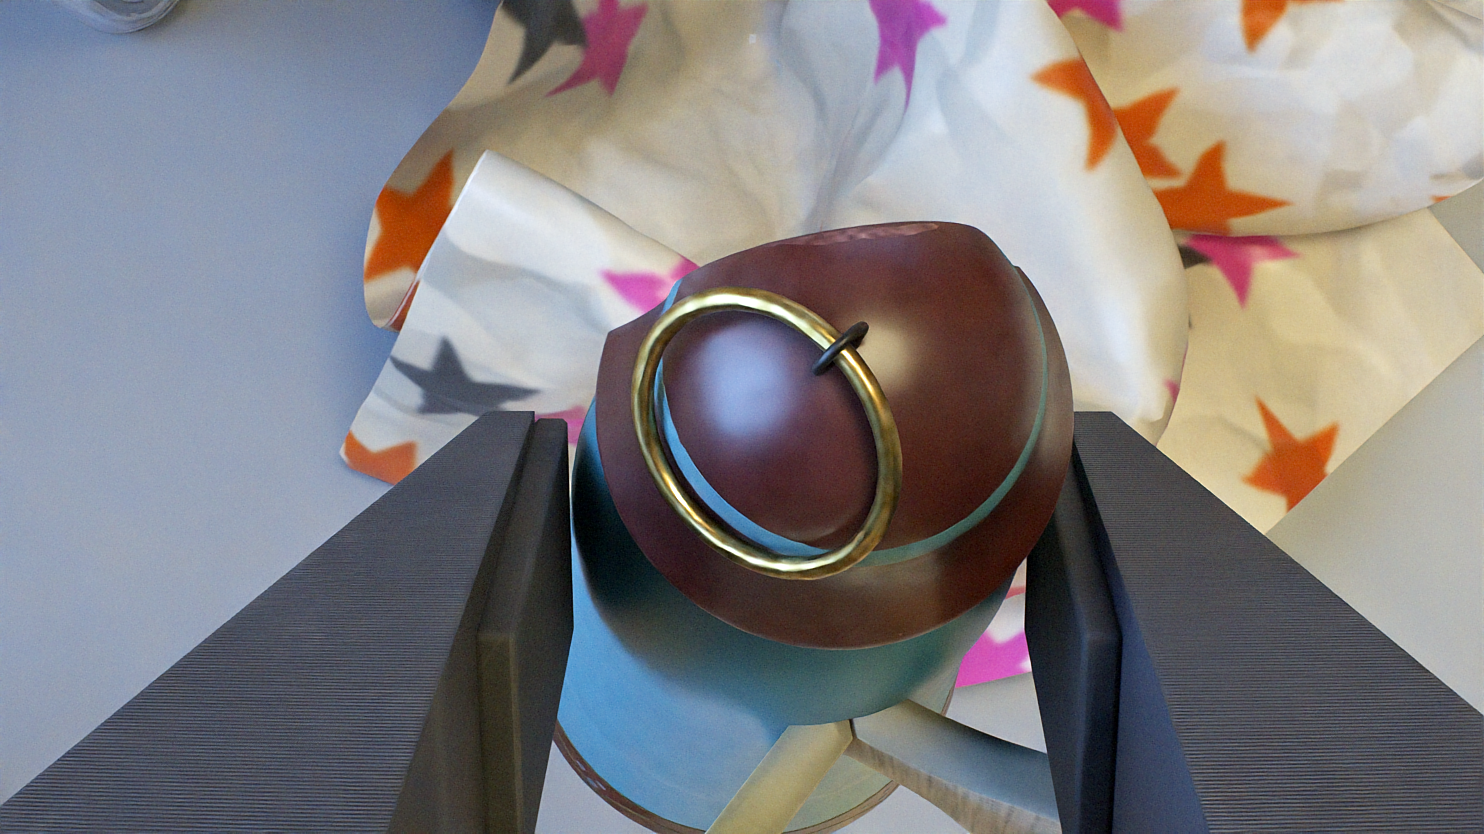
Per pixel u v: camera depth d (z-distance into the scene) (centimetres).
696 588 13.5
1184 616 12.5
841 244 12.3
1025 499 13.4
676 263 41.2
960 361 12.2
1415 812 10.2
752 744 17.4
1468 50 43.5
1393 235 48.9
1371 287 48.7
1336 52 43.0
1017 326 12.5
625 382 13.5
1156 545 13.5
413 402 46.2
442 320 43.6
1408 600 48.8
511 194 40.8
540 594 14.3
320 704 11.5
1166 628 12.3
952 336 12.2
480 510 14.1
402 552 13.5
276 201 50.9
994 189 43.2
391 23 50.9
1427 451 48.9
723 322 12.3
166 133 51.2
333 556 13.4
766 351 12.2
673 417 12.6
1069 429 13.7
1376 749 10.9
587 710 20.4
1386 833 10.1
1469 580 48.7
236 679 11.8
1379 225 48.9
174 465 50.8
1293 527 49.0
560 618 15.5
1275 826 10.1
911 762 16.1
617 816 49.8
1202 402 46.5
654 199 48.3
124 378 51.0
